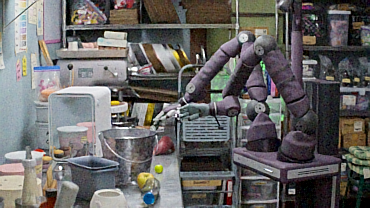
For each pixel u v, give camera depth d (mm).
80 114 2864
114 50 4061
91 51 4055
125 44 4158
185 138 4481
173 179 2608
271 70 2509
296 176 2534
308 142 2537
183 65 4666
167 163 2922
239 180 4798
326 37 4623
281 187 5012
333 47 5113
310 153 2558
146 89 4668
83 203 2232
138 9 4780
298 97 2496
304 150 2536
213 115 2740
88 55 4061
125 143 2457
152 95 4612
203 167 4664
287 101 2516
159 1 4537
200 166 4661
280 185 5061
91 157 2397
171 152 3184
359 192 4318
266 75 4892
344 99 4708
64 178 2611
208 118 4497
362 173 4296
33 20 3578
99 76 4120
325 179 2731
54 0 4270
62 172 2597
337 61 5128
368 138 4729
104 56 4068
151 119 4683
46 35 3993
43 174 2678
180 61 4648
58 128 2886
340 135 4723
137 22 4792
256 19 5116
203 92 3087
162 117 3106
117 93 4446
